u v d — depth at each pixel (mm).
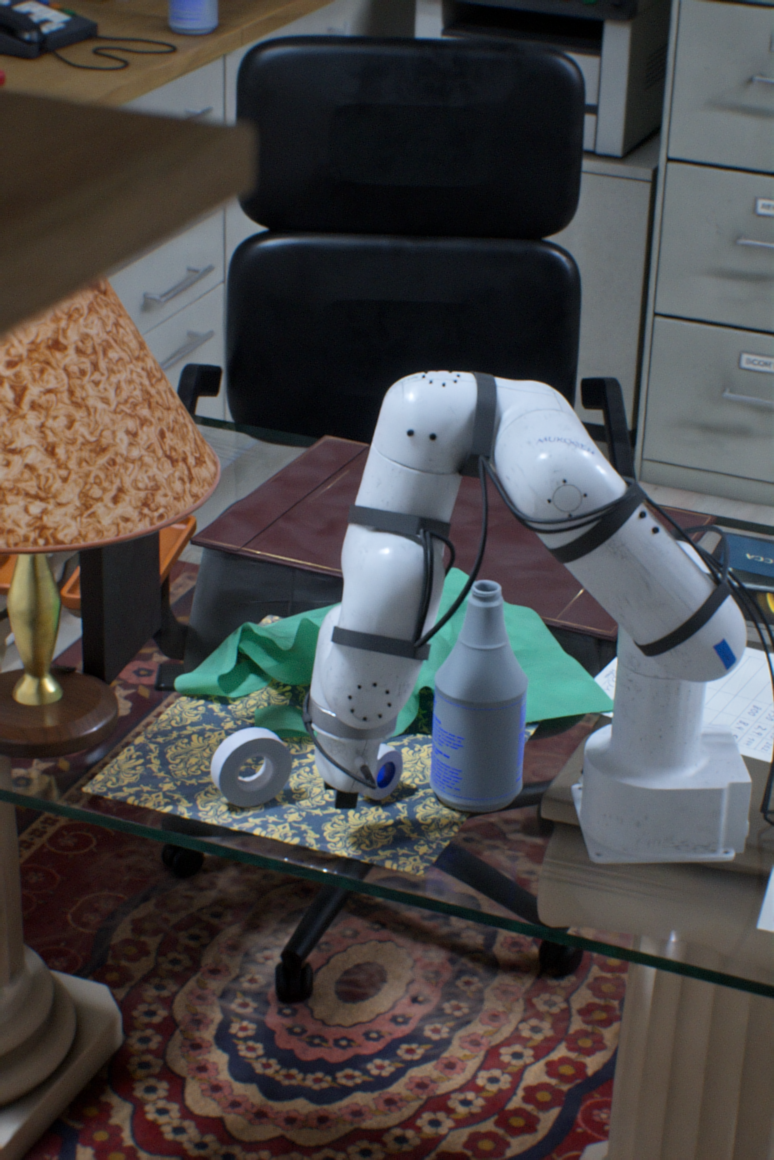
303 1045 3159
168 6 4244
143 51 4112
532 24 4786
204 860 3541
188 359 4416
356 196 3326
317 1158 2961
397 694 2037
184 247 4310
